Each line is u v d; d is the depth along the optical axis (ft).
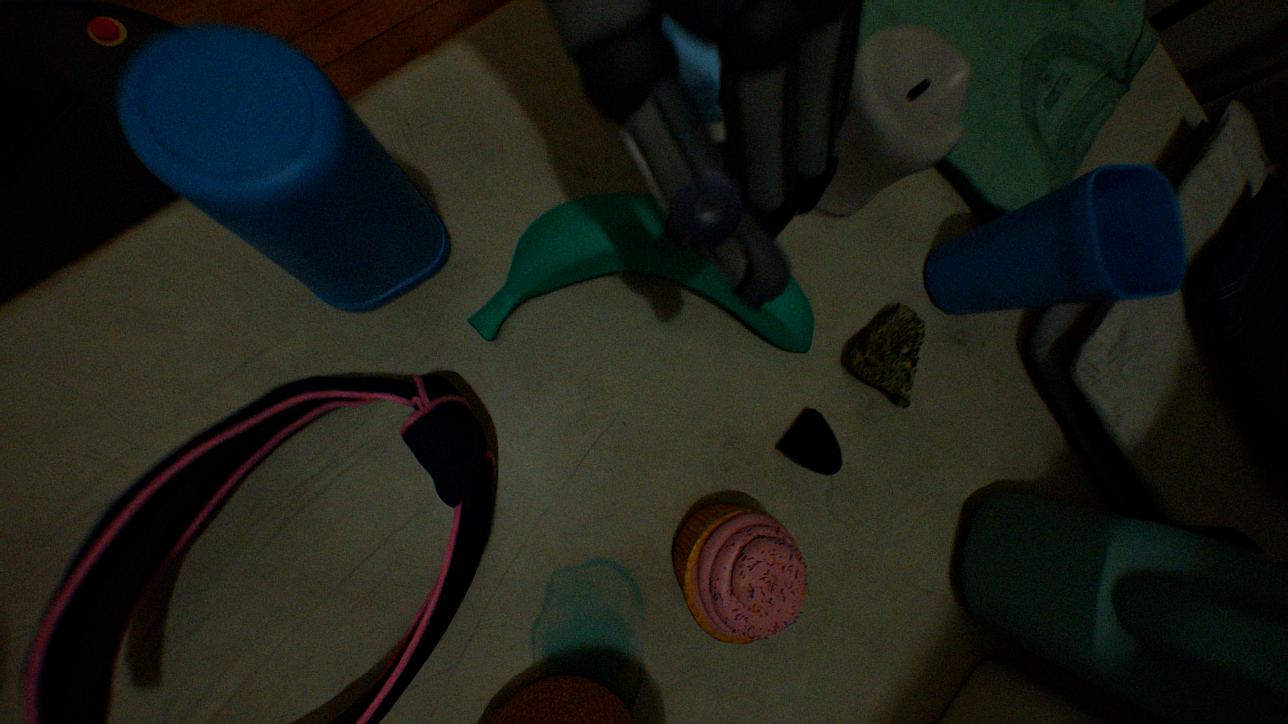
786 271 0.365
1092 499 1.071
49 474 0.574
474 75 0.759
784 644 0.828
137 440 0.600
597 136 0.809
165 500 0.499
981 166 0.972
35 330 0.582
